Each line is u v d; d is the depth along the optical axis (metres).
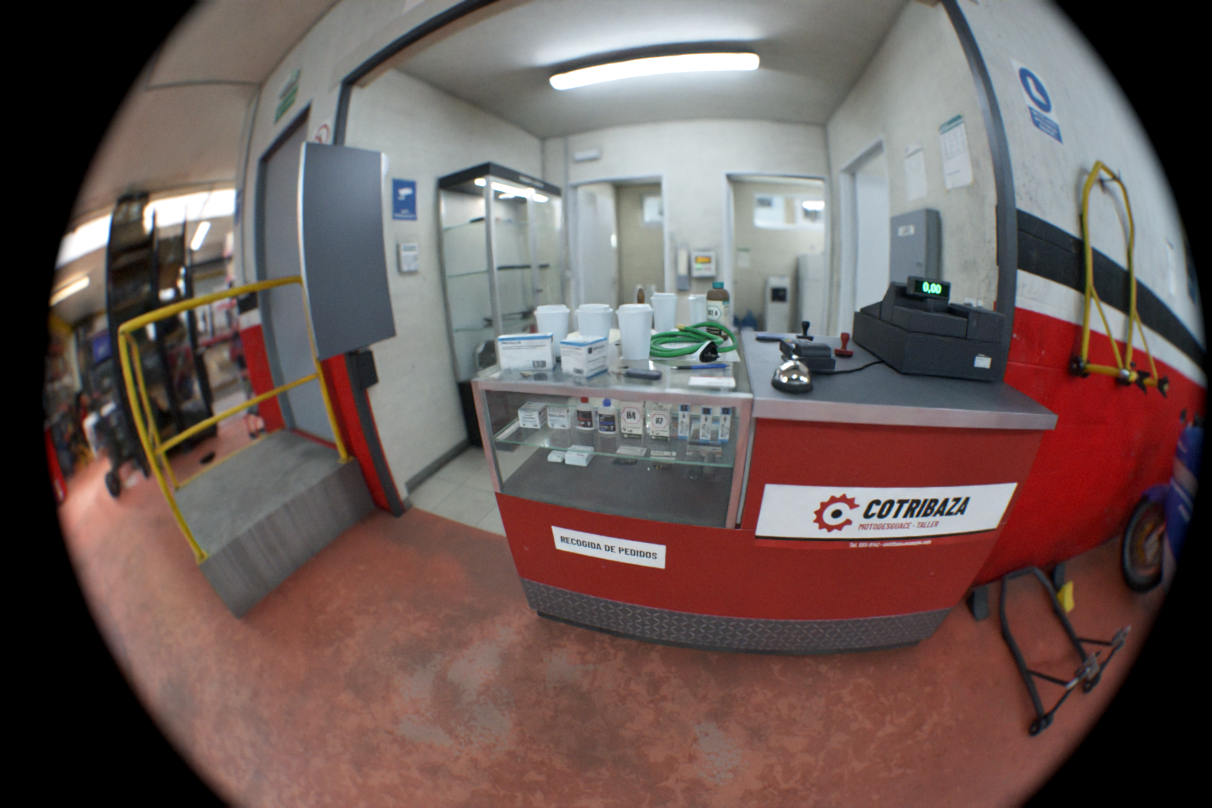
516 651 0.971
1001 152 0.444
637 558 0.845
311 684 0.598
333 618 0.922
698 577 0.817
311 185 0.915
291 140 1.145
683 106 2.290
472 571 1.327
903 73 0.860
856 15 0.763
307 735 0.393
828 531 0.680
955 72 0.516
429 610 1.091
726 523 0.741
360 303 1.296
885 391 0.604
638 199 5.249
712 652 0.959
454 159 1.919
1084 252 0.382
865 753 0.457
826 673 0.786
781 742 0.592
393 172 1.480
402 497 1.665
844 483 0.636
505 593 1.228
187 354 1.924
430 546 1.448
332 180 1.008
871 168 2.249
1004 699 0.330
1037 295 0.541
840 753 0.492
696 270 2.917
